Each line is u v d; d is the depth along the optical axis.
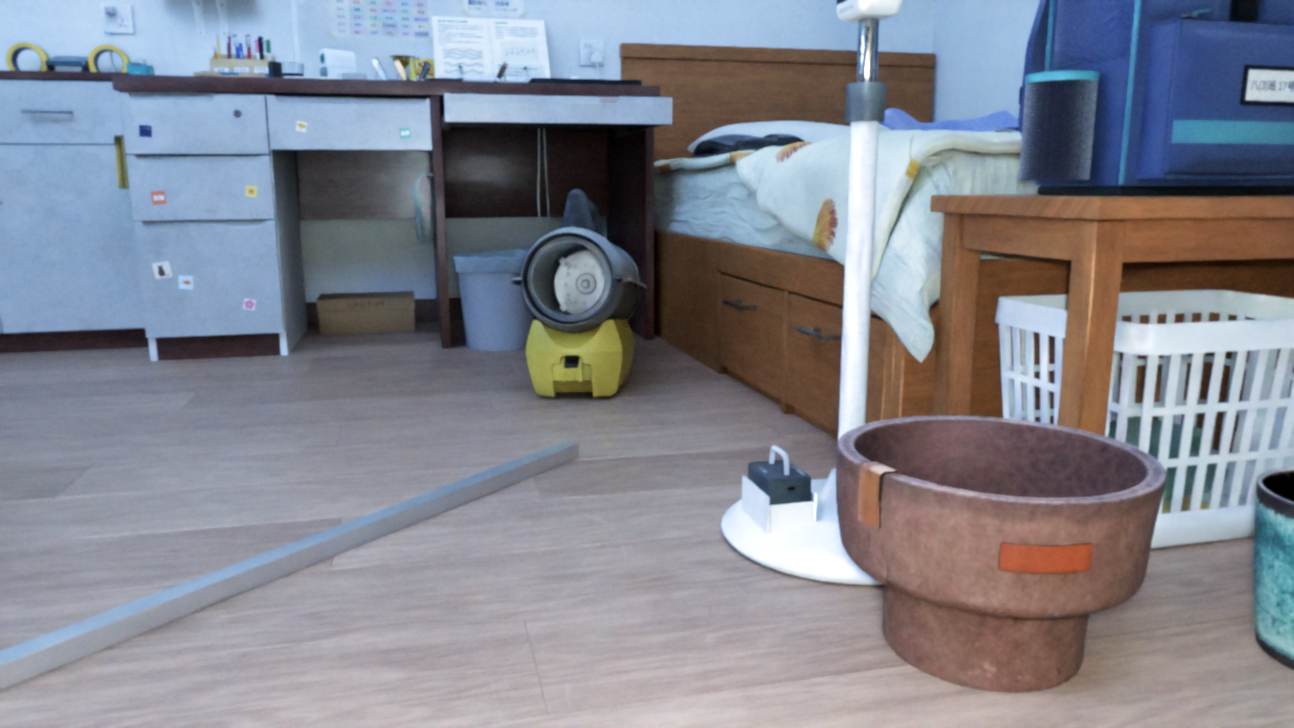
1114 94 1.117
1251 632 0.970
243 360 2.526
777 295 1.912
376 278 3.183
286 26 2.964
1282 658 0.902
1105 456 0.940
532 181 3.198
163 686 0.872
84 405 2.007
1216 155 1.079
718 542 1.223
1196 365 1.125
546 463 1.534
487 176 3.158
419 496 1.332
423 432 1.777
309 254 3.115
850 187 1.146
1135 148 1.112
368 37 3.028
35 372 2.371
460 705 0.840
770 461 1.221
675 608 1.032
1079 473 0.970
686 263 2.548
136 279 2.658
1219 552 1.182
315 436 1.751
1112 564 0.787
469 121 2.288
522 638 0.964
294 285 2.821
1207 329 1.112
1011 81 3.056
